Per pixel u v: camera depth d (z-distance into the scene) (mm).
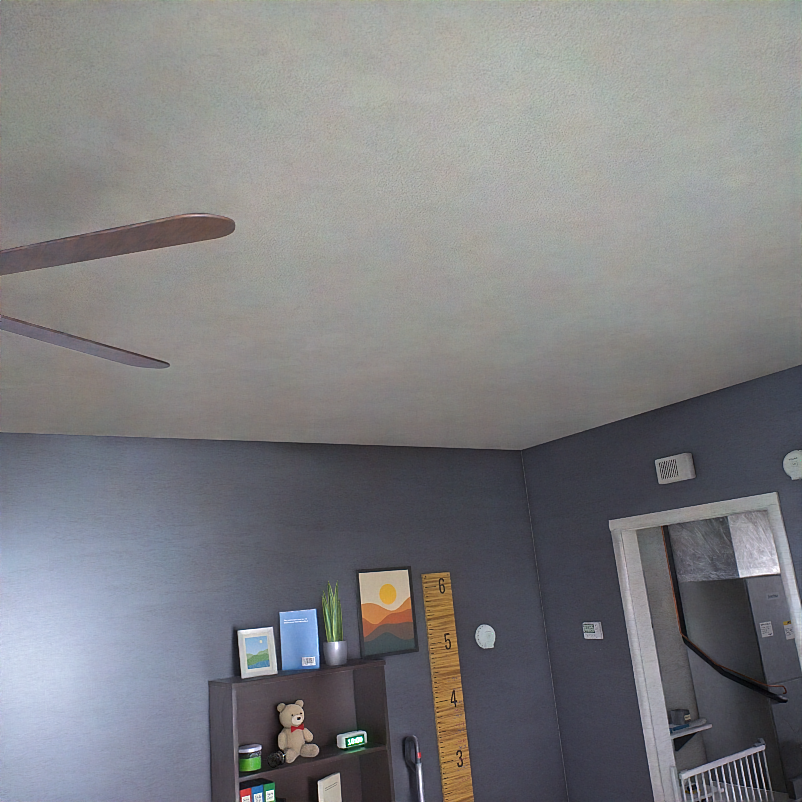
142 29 1105
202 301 2091
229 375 2773
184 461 3667
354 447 4220
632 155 1564
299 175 1521
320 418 3554
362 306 2236
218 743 3300
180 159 1430
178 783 3279
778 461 3463
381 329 2444
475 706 4213
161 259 1822
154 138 1360
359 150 1455
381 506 4216
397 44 1184
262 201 1605
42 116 1273
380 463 4288
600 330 2663
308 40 1158
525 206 1733
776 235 2017
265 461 3901
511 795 4190
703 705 5124
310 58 1197
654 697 3995
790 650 4994
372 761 3634
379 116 1358
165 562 3493
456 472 4572
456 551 4419
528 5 1130
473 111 1369
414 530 4296
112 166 1431
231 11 1088
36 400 2853
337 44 1172
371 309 2266
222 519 3695
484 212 1743
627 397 3721
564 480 4574
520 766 4273
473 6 1122
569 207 1758
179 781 3284
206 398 3042
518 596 4585
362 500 4159
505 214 1762
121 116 1292
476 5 1120
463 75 1271
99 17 1076
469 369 2987
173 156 1418
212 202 1590
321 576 3905
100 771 3129
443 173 1564
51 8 1052
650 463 4055
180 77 1212
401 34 1164
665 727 3982
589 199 1729
